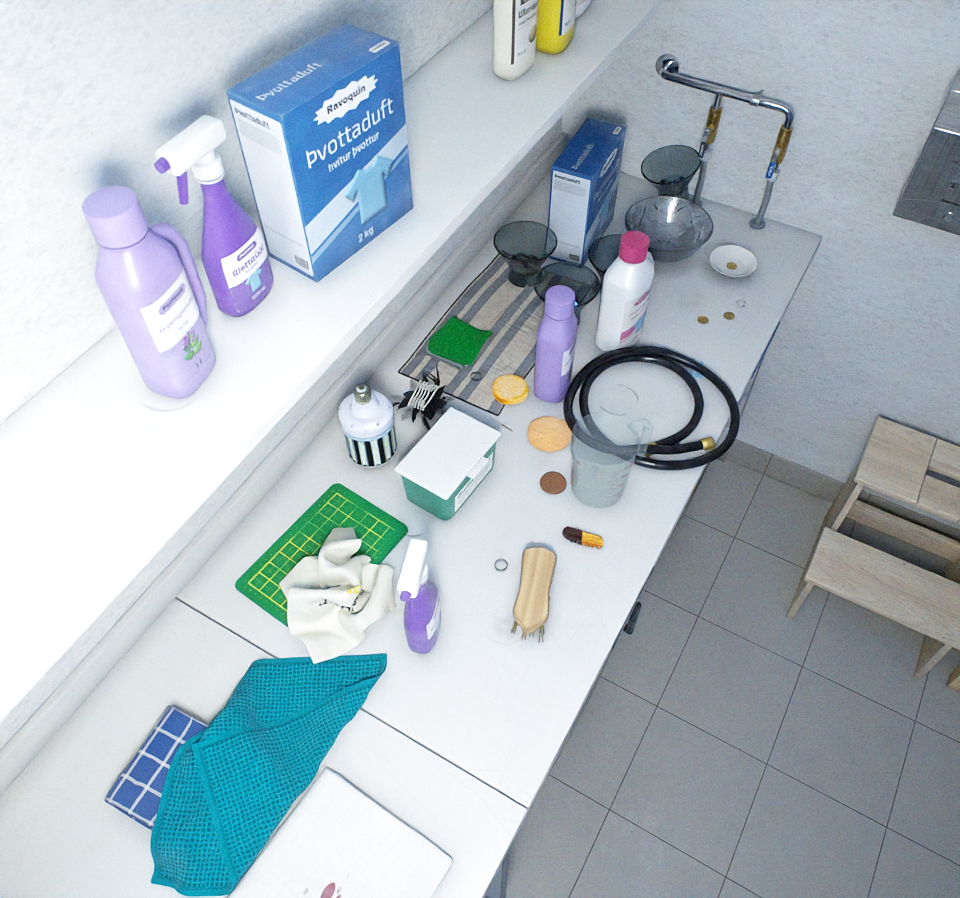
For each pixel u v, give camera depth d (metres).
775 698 2.231
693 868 1.985
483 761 1.260
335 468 1.593
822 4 1.645
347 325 1.082
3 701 0.790
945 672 2.269
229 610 1.416
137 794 1.196
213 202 0.977
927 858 1.992
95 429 0.983
